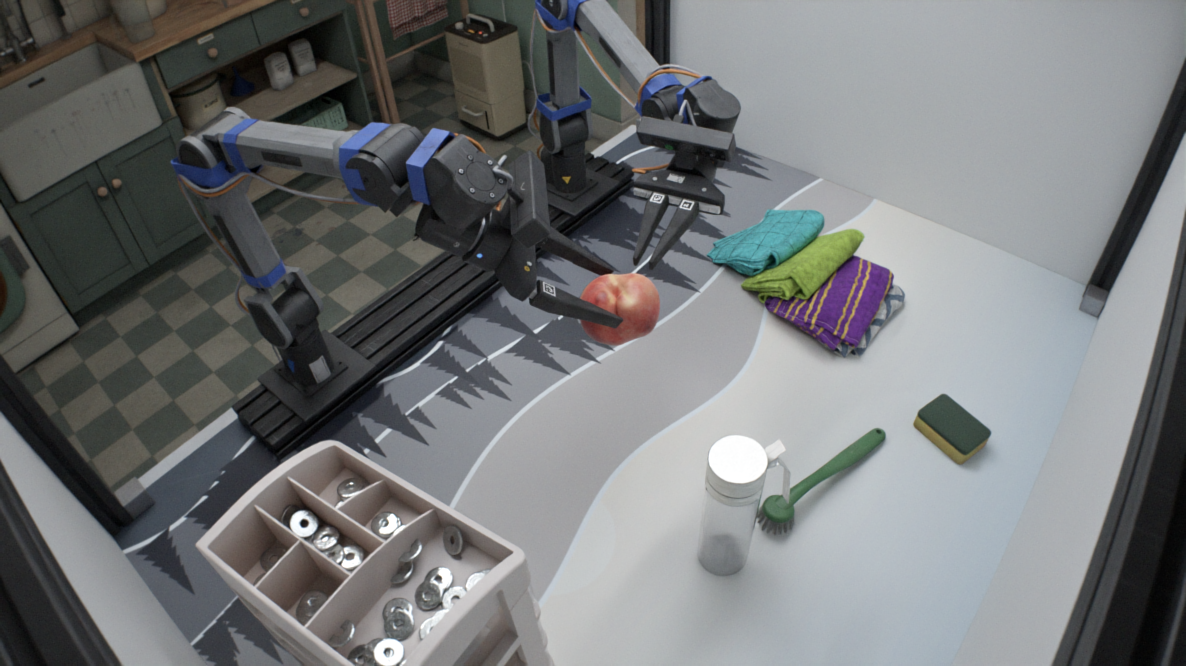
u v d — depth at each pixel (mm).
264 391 1130
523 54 3415
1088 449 660
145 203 2636
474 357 1210
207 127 826
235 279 2819
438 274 1303
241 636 883
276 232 3024
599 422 1103
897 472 1010
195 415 2329
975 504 964
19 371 2520
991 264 1311
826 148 1475
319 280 2781
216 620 898
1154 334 582
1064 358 1139
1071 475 687
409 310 1239
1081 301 1231
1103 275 1195
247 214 937
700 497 1003
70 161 2319
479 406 1136
